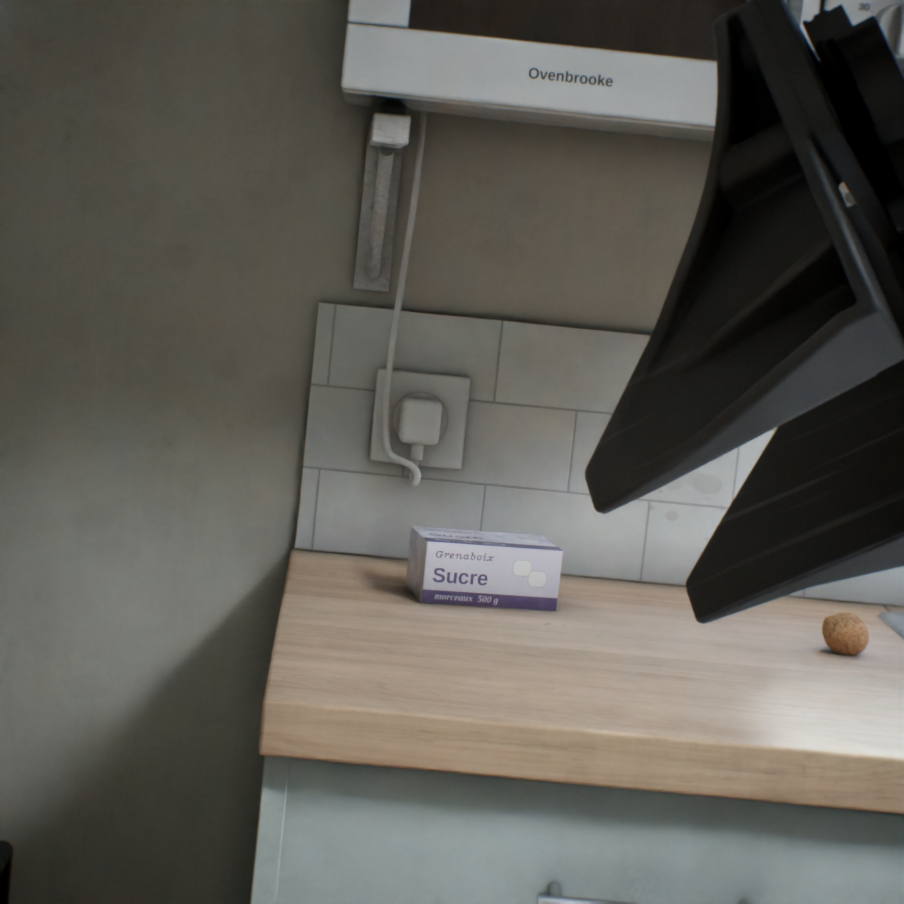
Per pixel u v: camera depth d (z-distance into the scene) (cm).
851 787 155.0
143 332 211.4
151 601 214.3
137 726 215.6
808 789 154.9
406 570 208.3
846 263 50.3
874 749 156.6
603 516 213.8
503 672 169.1
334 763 155.9
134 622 214.4
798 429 59.1
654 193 211.4
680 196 211.5
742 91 55.2
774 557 57.5
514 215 211.2
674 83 173.8
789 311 52.5
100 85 208.7
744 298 53.5
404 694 158.7
